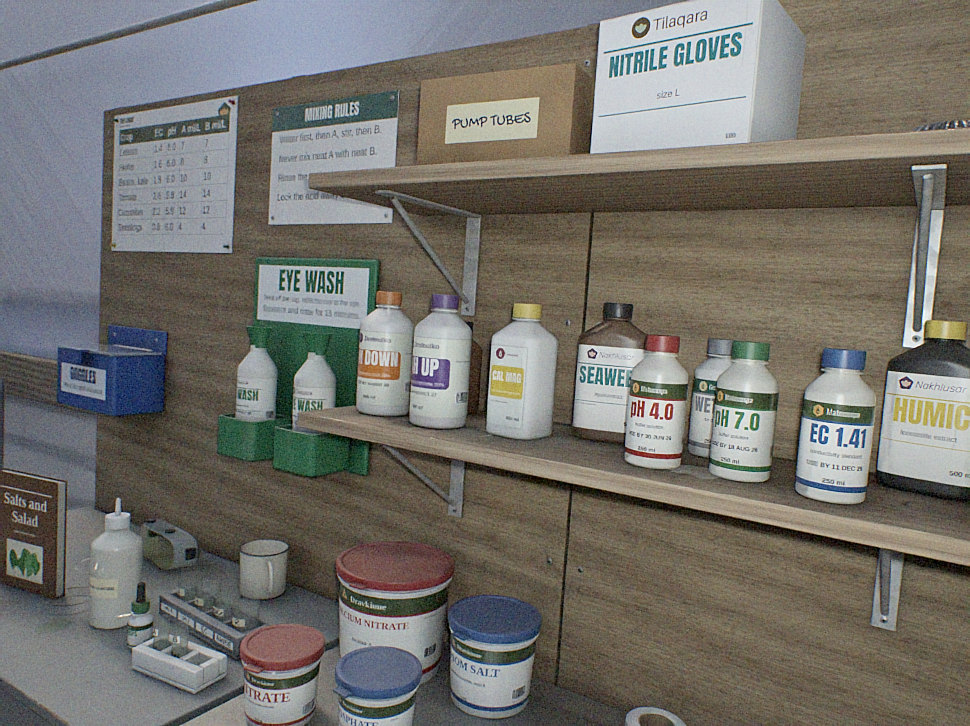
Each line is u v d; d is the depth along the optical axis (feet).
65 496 3.780
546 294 3.249
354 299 3.841
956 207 2.393
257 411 3.974
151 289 4.931
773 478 2.323
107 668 3.135
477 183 2.578
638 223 3.002
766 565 2.762
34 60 6.115
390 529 3.805
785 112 2.339
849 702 2.617
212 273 4.561
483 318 3.441
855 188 2.220
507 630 2.939
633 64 2.344
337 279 3.905
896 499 2.140
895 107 2.481
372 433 2.804
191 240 4.659
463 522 3.542
